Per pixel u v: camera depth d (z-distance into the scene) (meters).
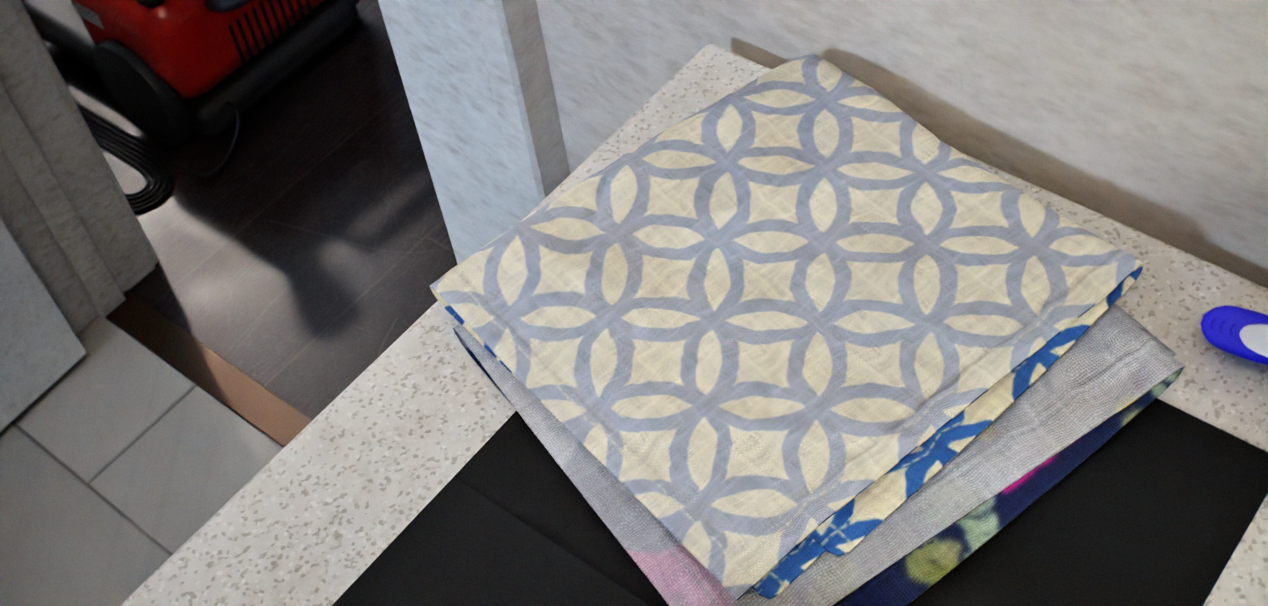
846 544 0.336
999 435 0.354
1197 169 0.388
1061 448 0.351
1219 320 0.358
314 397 1.484
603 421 0.368
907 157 0.410
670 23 0.497
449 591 0.352
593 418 0.369
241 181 1.700
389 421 0.388
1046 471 0.349
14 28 1.346
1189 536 0.339
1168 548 0.338
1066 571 0.337
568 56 0.552
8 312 1.430
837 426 0.355
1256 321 0.355
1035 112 0.413
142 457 1.460
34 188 1.432
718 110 0.425
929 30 0.419
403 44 0.602
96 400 1.514
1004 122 0.424
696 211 0.402
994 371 0.360
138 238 1.586
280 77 1.750
